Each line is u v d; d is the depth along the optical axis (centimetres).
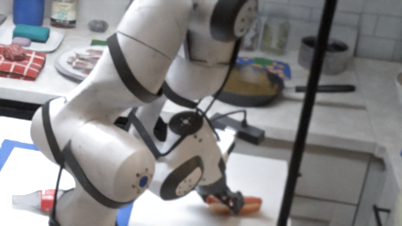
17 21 277.1
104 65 134.8
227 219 186.7
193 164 161.8
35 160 205.7
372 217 226.1
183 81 152.8
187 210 189.0
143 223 183.0
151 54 132.4
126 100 134.8
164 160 161.9
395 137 219.5
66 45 265.4
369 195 225.9
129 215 185.5
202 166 164.0
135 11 134.1
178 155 161.1
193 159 162.1
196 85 152.1
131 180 128.7
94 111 137.5
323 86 230.3
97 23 276.2
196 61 150.2
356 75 258.1
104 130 133.3
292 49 274.2
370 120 229.0
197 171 163.2
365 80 254.6
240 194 177.1
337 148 221.7
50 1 285.1
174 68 153.7
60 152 136.0
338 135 218.5
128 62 132.6
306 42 266.2
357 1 264.9
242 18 136.3
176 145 159.8
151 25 132.2
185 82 152.6
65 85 236.7
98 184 131.1
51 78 240.6
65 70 240.3
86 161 131.7
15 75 238.2
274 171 208.4
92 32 277.9
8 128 220.6
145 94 133.4
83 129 134.6
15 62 241.1
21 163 203.9
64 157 134.7
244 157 214.1
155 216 185.9
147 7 133.0
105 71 134.2
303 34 271.3
